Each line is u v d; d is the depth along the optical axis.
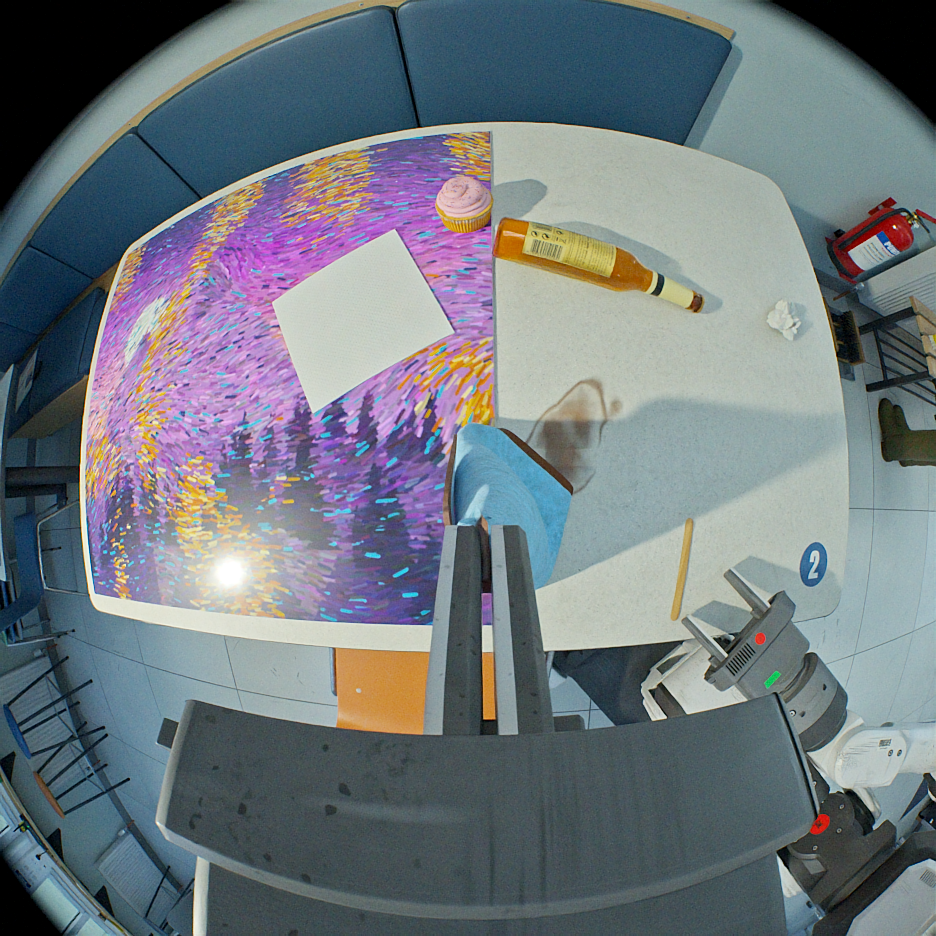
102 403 0.352
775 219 0.327
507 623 0.073
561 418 0.363
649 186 0.329
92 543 0.375
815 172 0.435
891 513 1.107
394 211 0.334
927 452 0.796
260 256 0.336
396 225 0.336
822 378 0.354
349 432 0.362
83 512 0.373
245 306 0.344
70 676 1.226
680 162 0.320
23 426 0.668
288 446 0.363
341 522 0.372
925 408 1.046
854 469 1.091
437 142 0.319
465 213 0.304
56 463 1.082
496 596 0.079
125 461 0.363
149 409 0.356
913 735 0.200
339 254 0.340
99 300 0.587
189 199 0.491
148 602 0.384
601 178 0.329
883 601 1.150
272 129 0.388
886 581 1.140
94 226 0.330
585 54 0.281
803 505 0.371
